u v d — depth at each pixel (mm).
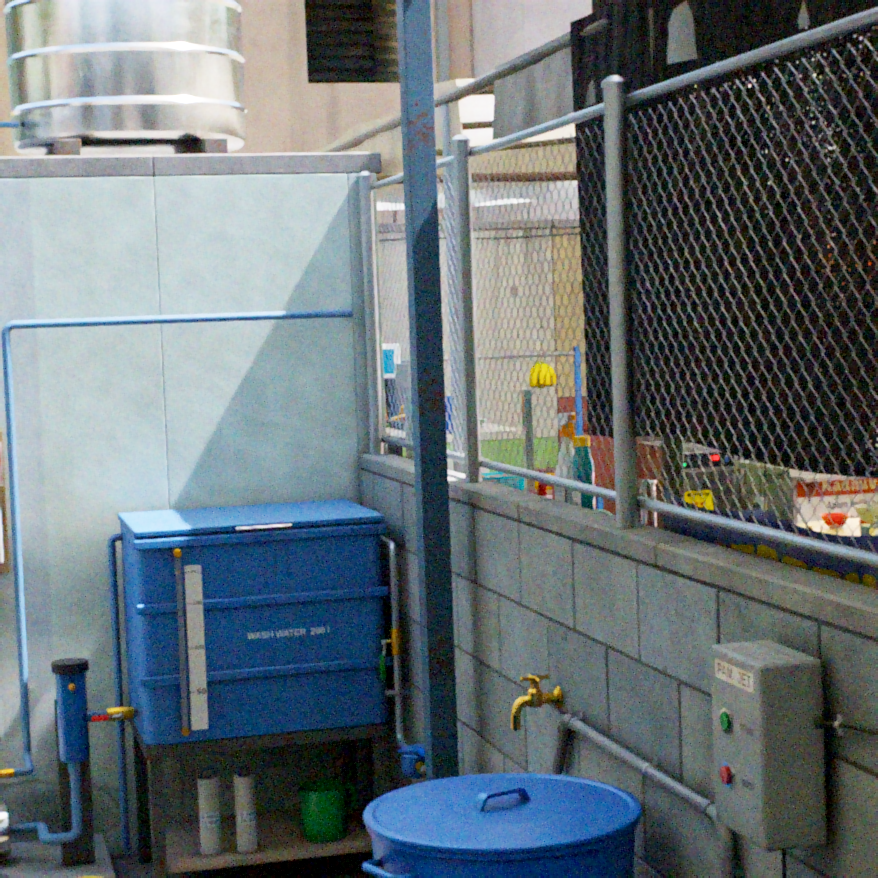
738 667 2974
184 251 6094
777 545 3371
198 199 6097
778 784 2913
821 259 3235
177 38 6350
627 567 3806
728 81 3550
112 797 6134
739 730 2984
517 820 3527
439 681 4934
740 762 2987
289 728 5662
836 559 3154
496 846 3379
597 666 4019
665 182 3880
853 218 3091
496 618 4766
